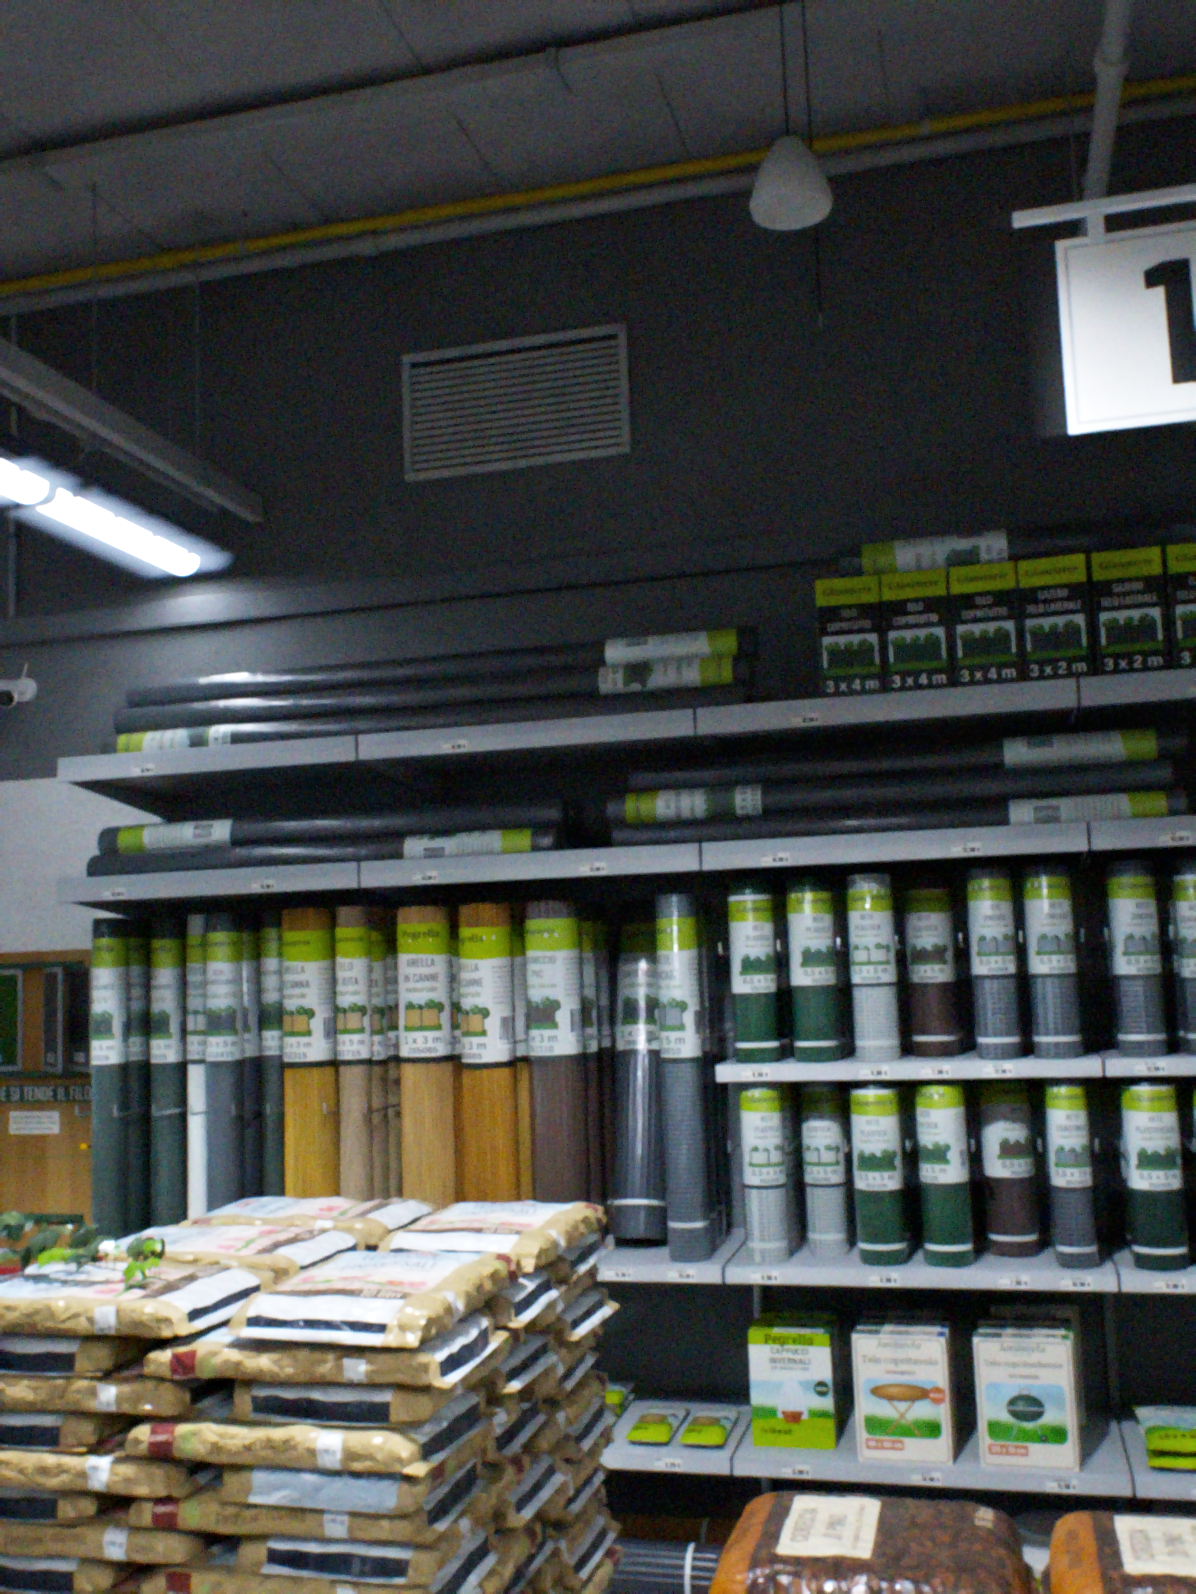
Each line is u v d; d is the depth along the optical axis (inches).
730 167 177.05
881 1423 151.55
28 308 206.71
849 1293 174.44
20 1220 82.52
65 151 173.08
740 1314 177.49
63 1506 74.43
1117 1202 167.76
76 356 217.23
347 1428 70.51
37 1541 73.96
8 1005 206.67
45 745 212.22
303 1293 74.24
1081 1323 167.53
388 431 202.79
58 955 207.36
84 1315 73.95
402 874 167.23
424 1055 168.76
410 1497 69.09
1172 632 150.11
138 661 209.56
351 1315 71.22
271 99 168.96
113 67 162.14
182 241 200.90
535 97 170.52
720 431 190.42
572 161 184.35
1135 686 148.61
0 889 211.86
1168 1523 89.90
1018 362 181.35
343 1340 70.33
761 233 191.56
